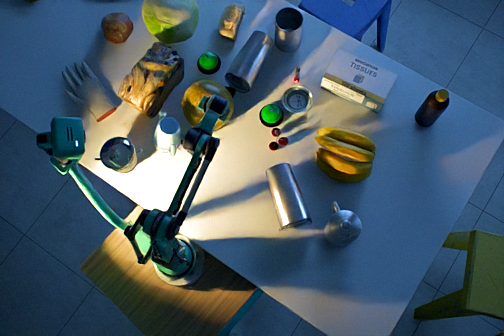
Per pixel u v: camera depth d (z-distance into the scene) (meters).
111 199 2.229
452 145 1.444
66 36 1.616
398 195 1.410
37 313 2.102
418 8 2.427
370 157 1.373
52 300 2.115
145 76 1.403
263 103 1.513
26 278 2.147
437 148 1.444
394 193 1.412
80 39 1.610
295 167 1.449
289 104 1.498
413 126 1.467
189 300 1.438
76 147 1.123
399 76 1.515
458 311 1.680
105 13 1.634
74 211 2.222
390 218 1.393
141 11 1.629
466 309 1.609
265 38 1.494
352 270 1.357
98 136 1.510
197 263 1.422
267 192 1.432
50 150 1.165
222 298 1.435
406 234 1.378
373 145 1.381
